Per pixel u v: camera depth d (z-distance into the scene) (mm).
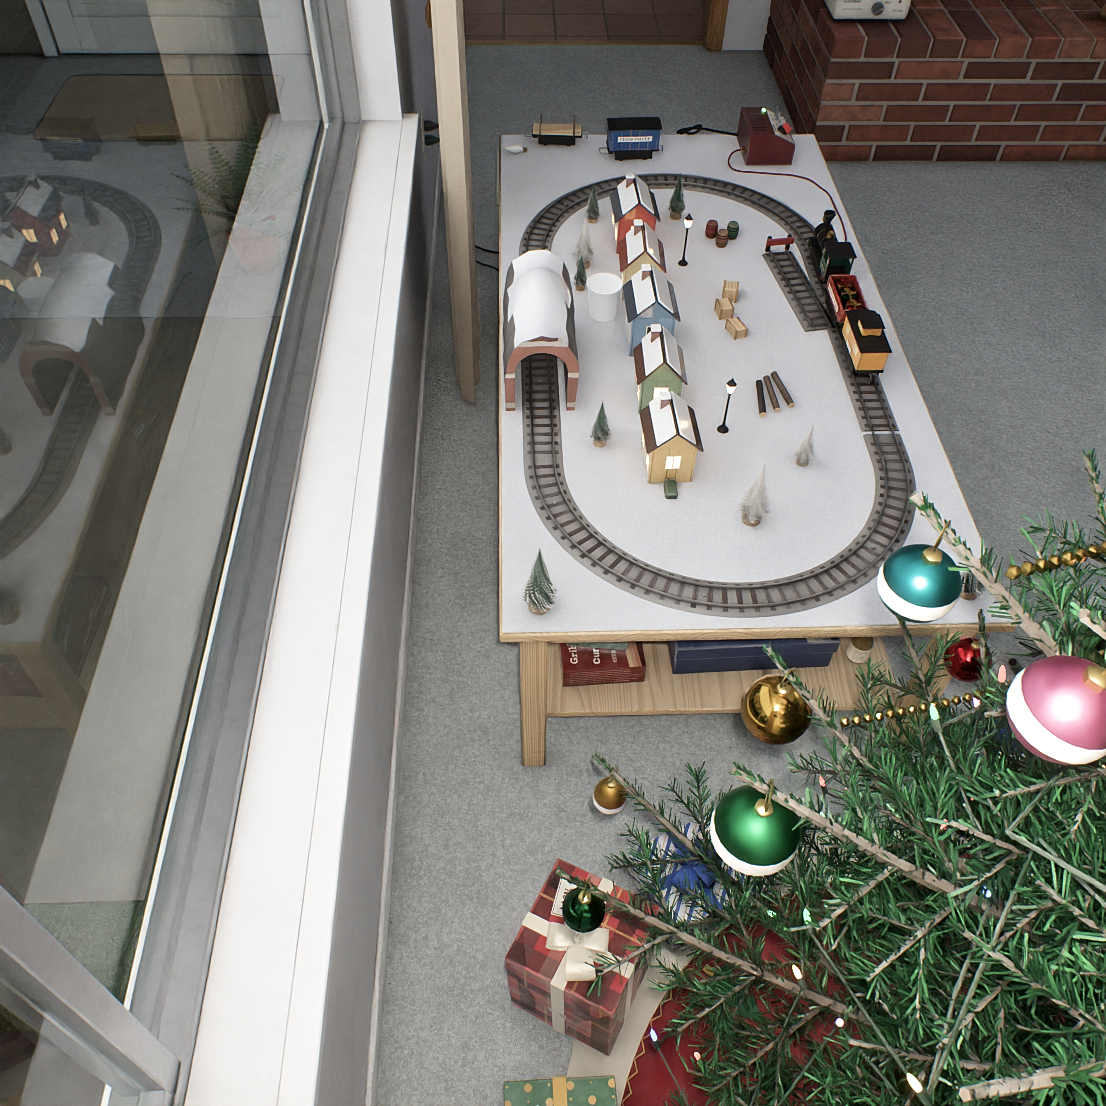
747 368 1887
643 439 1704
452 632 2045
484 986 1598
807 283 2059
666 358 1710
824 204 2267
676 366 1722
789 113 3483
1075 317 2773
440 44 1838
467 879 1711
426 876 1713
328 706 1213
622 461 1720
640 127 2309
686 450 1632
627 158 2362
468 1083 1507
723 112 3510
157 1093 904
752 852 713
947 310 2784
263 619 1286
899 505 1658
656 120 2323
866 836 717
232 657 1235
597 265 2096
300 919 1048
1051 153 3294
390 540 1849
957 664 1423
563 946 1433
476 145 3330
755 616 1508
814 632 1506
